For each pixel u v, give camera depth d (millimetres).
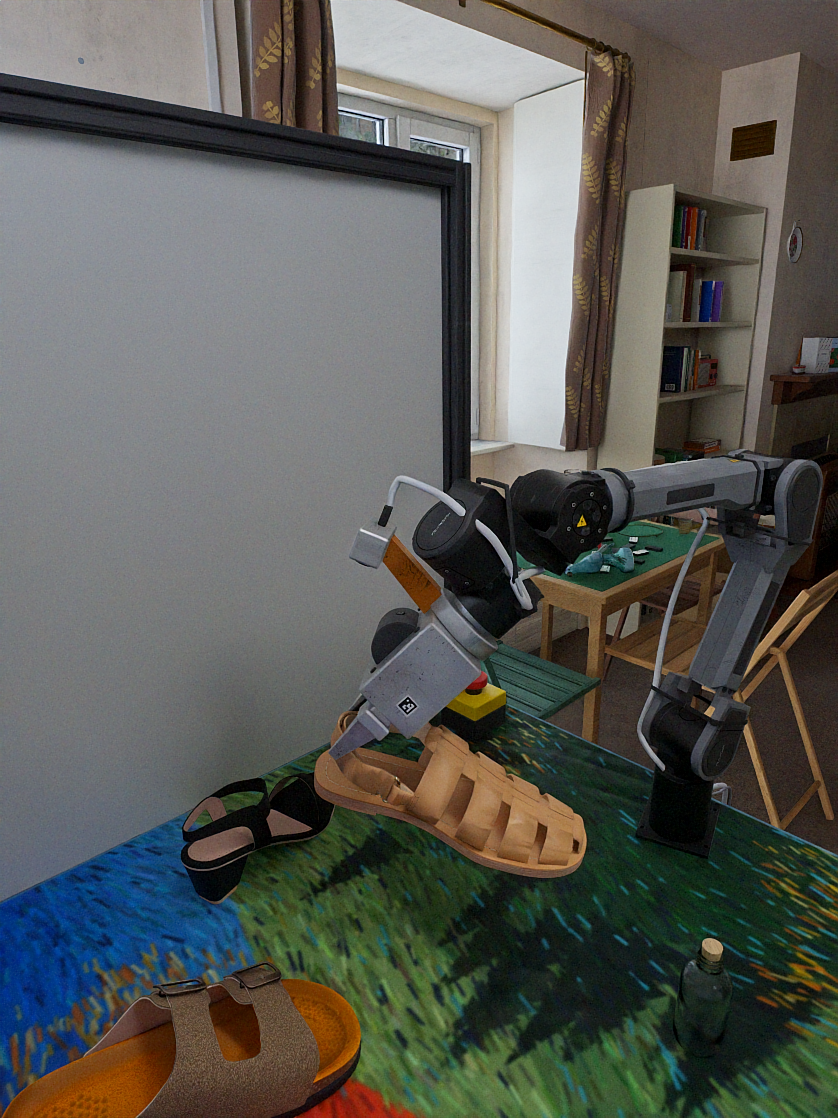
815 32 2730
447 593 588
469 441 1011
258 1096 492
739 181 3241
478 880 736
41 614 683
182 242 698
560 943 657
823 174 3353
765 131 3103
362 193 831
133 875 749
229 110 1719
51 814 732
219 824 686
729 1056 547
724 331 3403
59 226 620
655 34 2764
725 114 3215
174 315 709
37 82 558
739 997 597
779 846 772
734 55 2983
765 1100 513
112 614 733
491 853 580
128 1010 530
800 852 762
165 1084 464
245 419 790
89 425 676
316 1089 518
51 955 650
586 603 1907
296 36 1705
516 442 3271
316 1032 556
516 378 3185
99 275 652
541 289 2966
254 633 862
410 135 2826
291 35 1636
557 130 2733
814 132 3189
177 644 793
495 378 3391
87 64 1489
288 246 780
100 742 754
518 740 986
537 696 1824
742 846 774
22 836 716
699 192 2736
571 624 3316
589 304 2712
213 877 691
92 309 654
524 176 2907
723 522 732
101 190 636
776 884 719
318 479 878
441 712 1025
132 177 652
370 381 901
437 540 526
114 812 783
